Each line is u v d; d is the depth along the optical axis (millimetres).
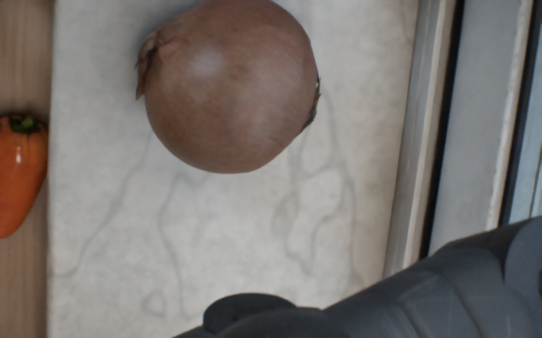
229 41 316
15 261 539
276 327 100
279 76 320
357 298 110
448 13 397
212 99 315
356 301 109
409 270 118
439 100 408
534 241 115
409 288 108
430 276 110
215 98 315
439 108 409
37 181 498
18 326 552
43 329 557
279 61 320
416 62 406
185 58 319
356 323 103
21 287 545
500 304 110
